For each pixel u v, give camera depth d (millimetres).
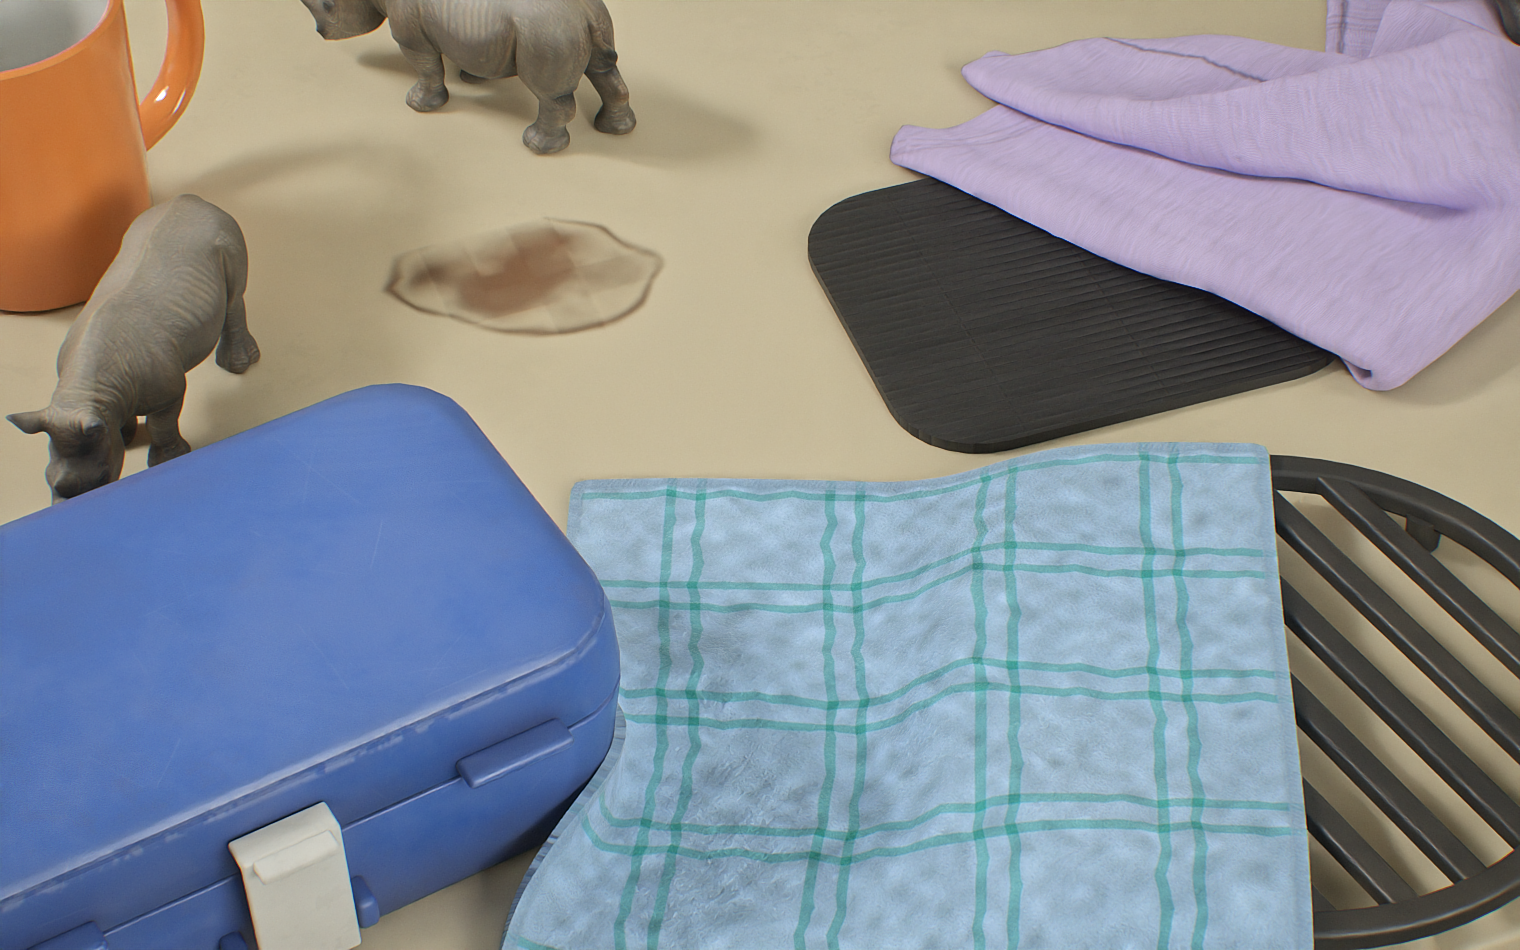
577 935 804
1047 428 943
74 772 757
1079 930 785
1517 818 804
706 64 1098
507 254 1021
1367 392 956
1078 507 891
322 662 781
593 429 956
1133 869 791
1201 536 881
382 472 833
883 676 864
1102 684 840
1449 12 1064
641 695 864
